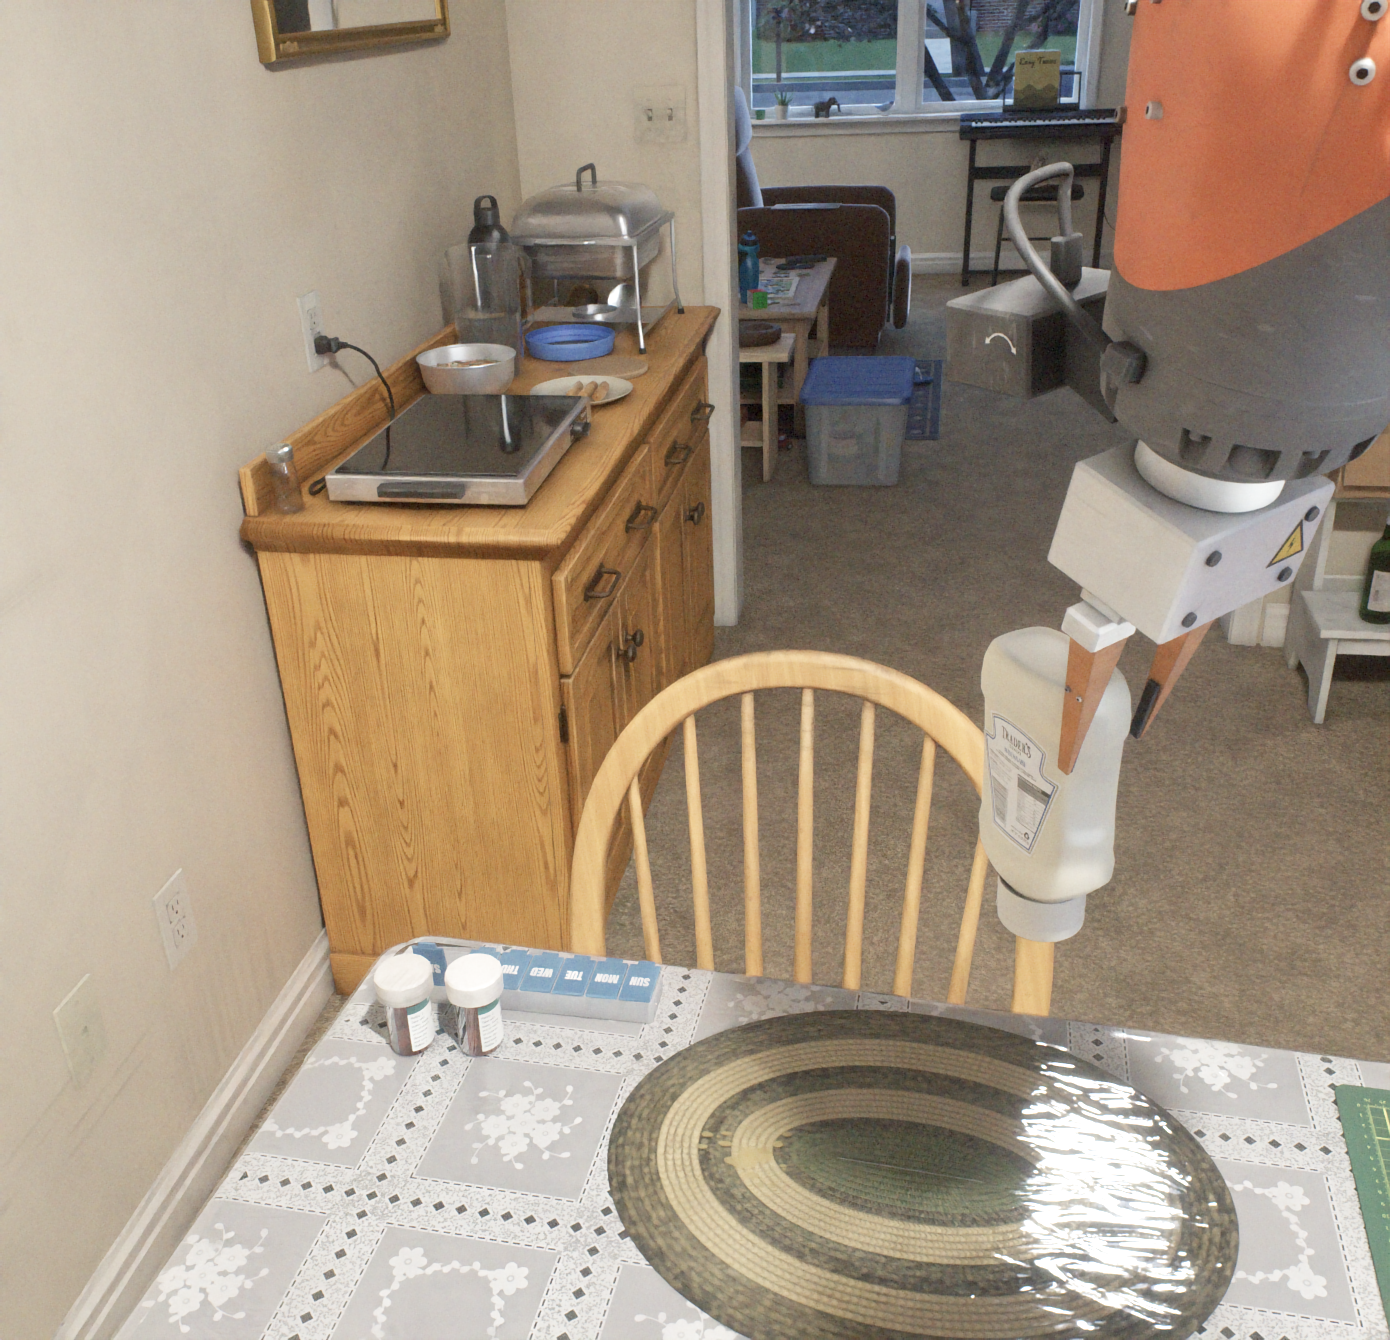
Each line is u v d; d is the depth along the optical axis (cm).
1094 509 51.4
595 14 303.2
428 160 264.4
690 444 294.6
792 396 504.8
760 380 510.5
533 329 297.3
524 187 321.7
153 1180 183.8
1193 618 50.8
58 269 156.0
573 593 204.6
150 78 172.3
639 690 253.4
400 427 214.9
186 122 180.8
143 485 174.2
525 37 307.7
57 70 154.4
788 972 233.2
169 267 178.2
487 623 197.4
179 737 184.9
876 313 595.0
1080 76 708.7
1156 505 49.6
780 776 290.5
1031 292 54.6
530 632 196.8
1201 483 48.9
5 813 151.0
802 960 132.2
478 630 198.2
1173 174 40.9
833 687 122.6
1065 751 59.3
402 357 248.2
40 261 152.9
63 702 160.1
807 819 127.8
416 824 215.3
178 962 186.4
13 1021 153.9
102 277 164.2
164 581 179.7
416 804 213.6
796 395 499.6
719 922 246.1
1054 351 53.0
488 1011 104.8
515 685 201.1
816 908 248.8
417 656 201.9
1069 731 58.2
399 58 248.9
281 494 201.7
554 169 318.8
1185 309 43.1
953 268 763.6
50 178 154.0
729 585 355.1
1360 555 325.4
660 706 126.8
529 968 111.7
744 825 129.5
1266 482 48.0
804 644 348.2
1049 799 62.5
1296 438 44.5
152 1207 182.2
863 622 358.8
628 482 236.2
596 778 130.4
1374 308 40.8
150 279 174.1
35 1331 160.1
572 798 212.9
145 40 170.9
